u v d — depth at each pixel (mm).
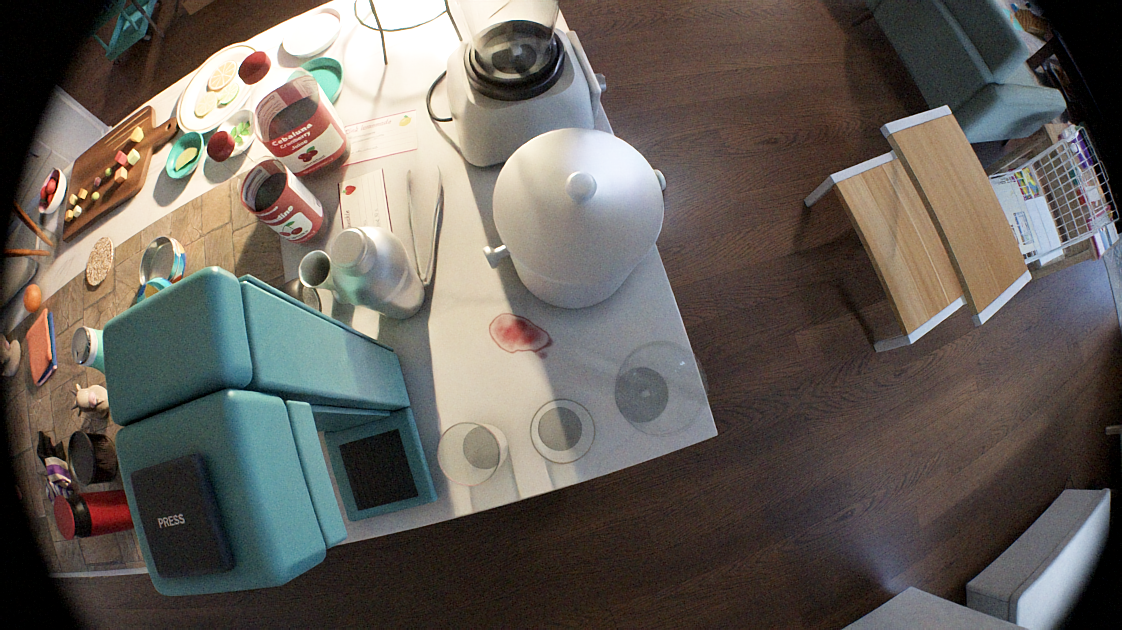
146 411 251
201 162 731
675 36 1828
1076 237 1239
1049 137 1274
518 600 1507
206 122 729
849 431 1624
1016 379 1685
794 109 1801
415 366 696
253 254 707
